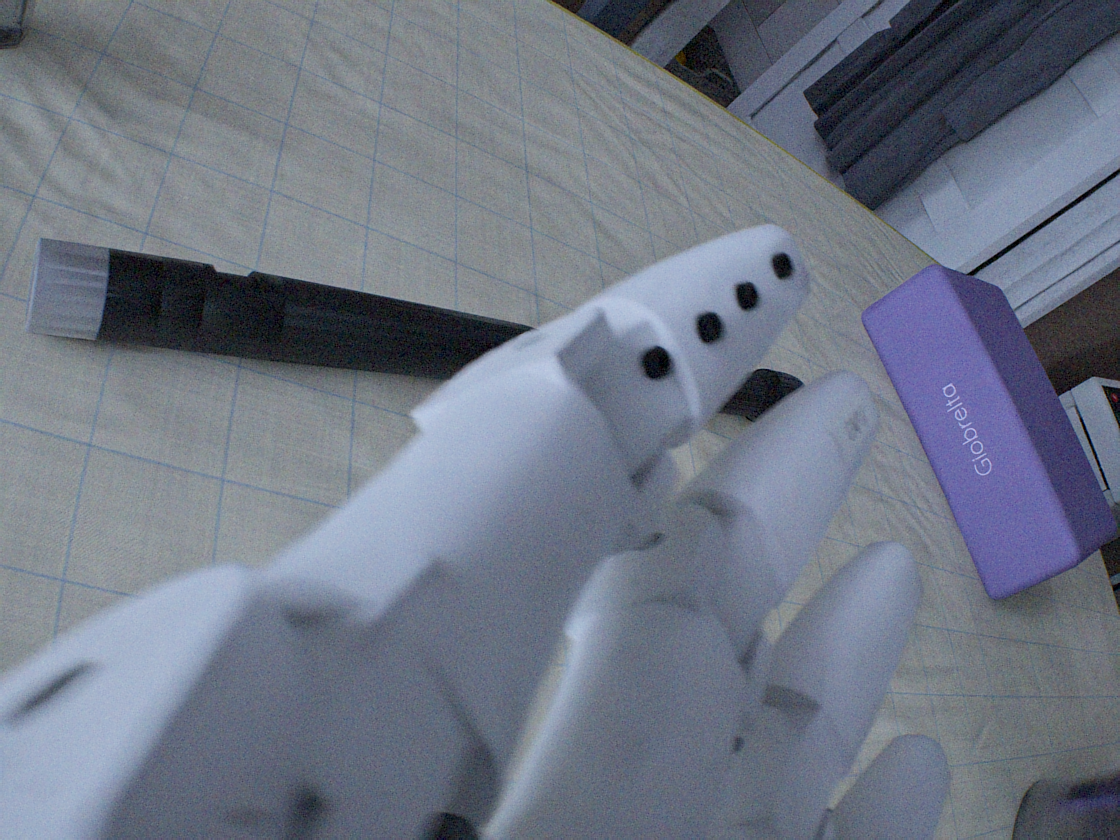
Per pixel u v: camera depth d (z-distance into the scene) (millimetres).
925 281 546
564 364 53
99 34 286
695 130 574
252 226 293
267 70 336
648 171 498
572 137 462
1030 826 406
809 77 2187
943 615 471
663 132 539
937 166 1758
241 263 282
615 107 515
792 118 2209
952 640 465
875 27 2012
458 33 445
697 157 553
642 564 67
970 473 526
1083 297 1563
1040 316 1581
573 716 51
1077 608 634
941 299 538
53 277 206
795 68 2229
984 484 518
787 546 75
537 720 269
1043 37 1498
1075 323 1645
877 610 85
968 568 522
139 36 299
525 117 442
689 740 50
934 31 1760
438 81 409
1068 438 566
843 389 91
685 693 53
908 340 558
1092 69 1449
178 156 285
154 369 243
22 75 254
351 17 392
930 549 498
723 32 2758
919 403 553
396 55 399
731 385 72
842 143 1943
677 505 79
